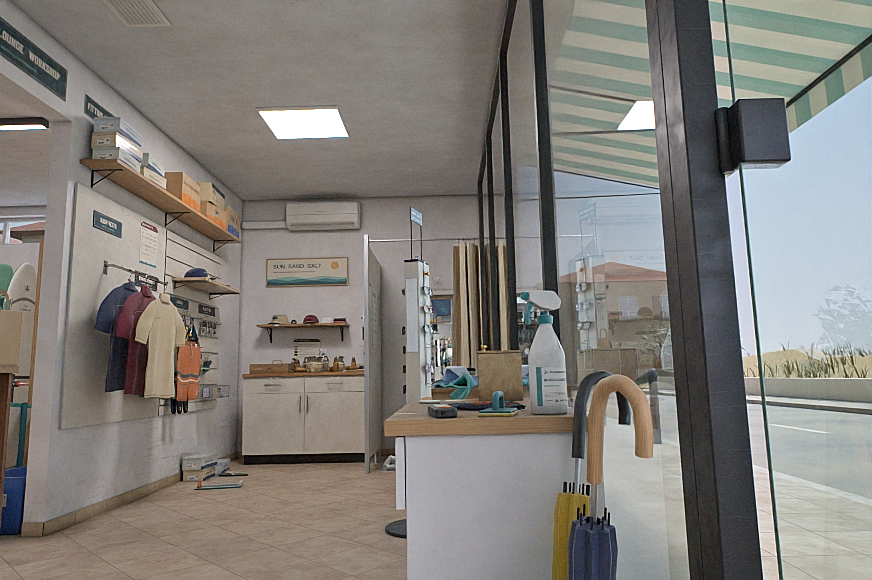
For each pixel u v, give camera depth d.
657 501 3.882
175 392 4.459
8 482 3.411
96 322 3.599
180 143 5.136
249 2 3.235
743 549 0.734
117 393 4.094
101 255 3.941
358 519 3.570
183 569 2.697
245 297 6.655
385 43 3.663
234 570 2.667
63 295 3.566
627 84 3.966
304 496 4.300
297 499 4.199
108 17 3.341
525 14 2.979
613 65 3.778
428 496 1.143
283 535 3.244
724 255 0.787
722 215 0.794
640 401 0.772
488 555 1.126
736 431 0.754
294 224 6.598
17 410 4.087
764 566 2.564
